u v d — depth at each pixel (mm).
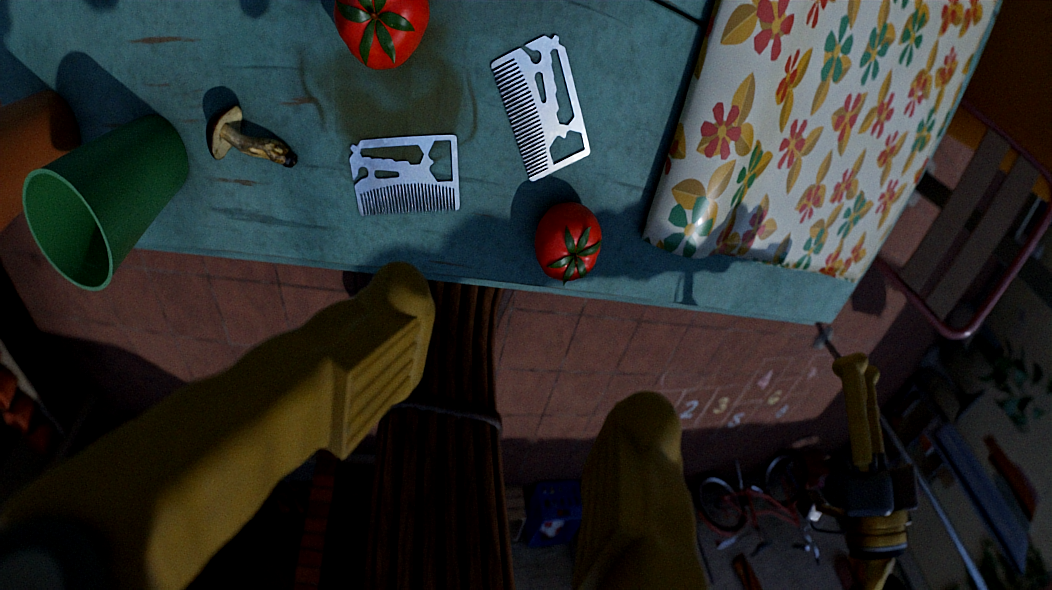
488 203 286
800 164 299
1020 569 826
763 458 2922
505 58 224
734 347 1754
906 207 1388
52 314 939
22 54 121
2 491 768
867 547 229
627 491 64
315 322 73
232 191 237
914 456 2917
